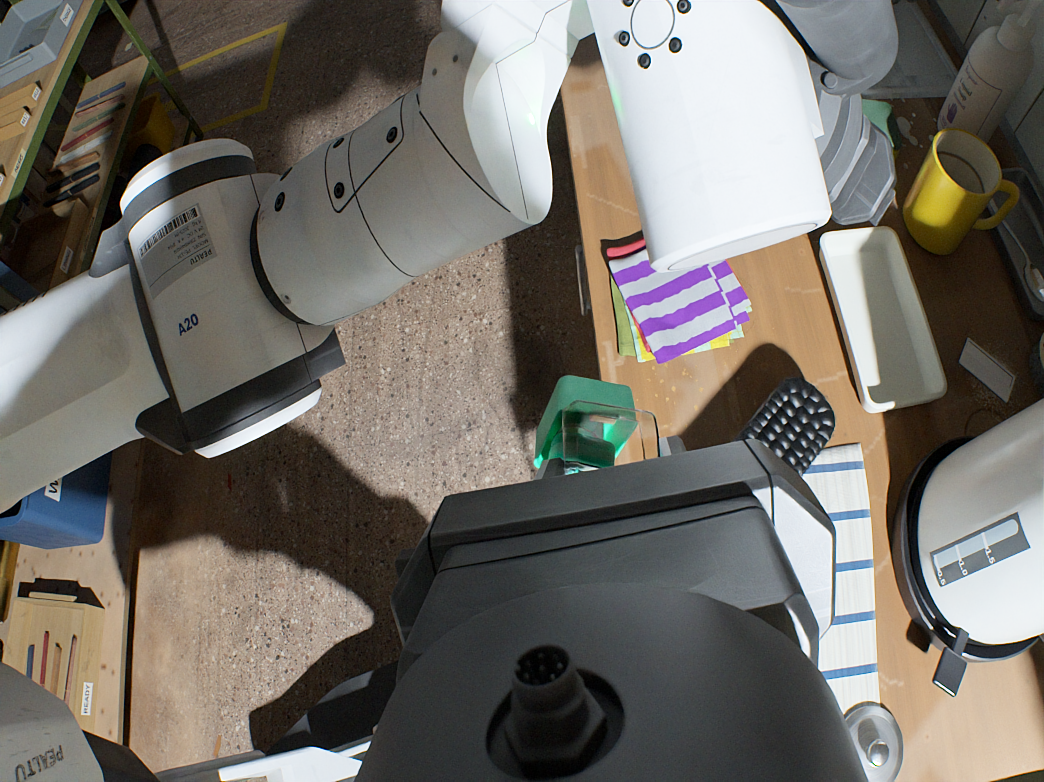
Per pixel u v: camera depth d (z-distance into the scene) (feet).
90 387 0.842
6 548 4.356
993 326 1.701
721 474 0.454
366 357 5.531
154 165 0.805
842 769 0.190
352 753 3.293
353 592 4.776
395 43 7.141
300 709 4.491
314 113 6.912
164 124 6.521
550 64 0.761
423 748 0.208
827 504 1.615
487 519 0.487
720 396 1.788
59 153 5.650
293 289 0.862
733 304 1.848
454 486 4.963
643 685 0.203
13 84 4.643
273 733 4.445
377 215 0.752
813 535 0.431
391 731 0.241
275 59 7.526
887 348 1.736
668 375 1.838
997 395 1.611
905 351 1.722
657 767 0.169
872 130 0.886
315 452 5.275
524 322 5.392
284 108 7.069
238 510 5.198
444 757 0.196
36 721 0.804
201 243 0.836
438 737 0.209
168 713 4.610
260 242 0.855
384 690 3.929
